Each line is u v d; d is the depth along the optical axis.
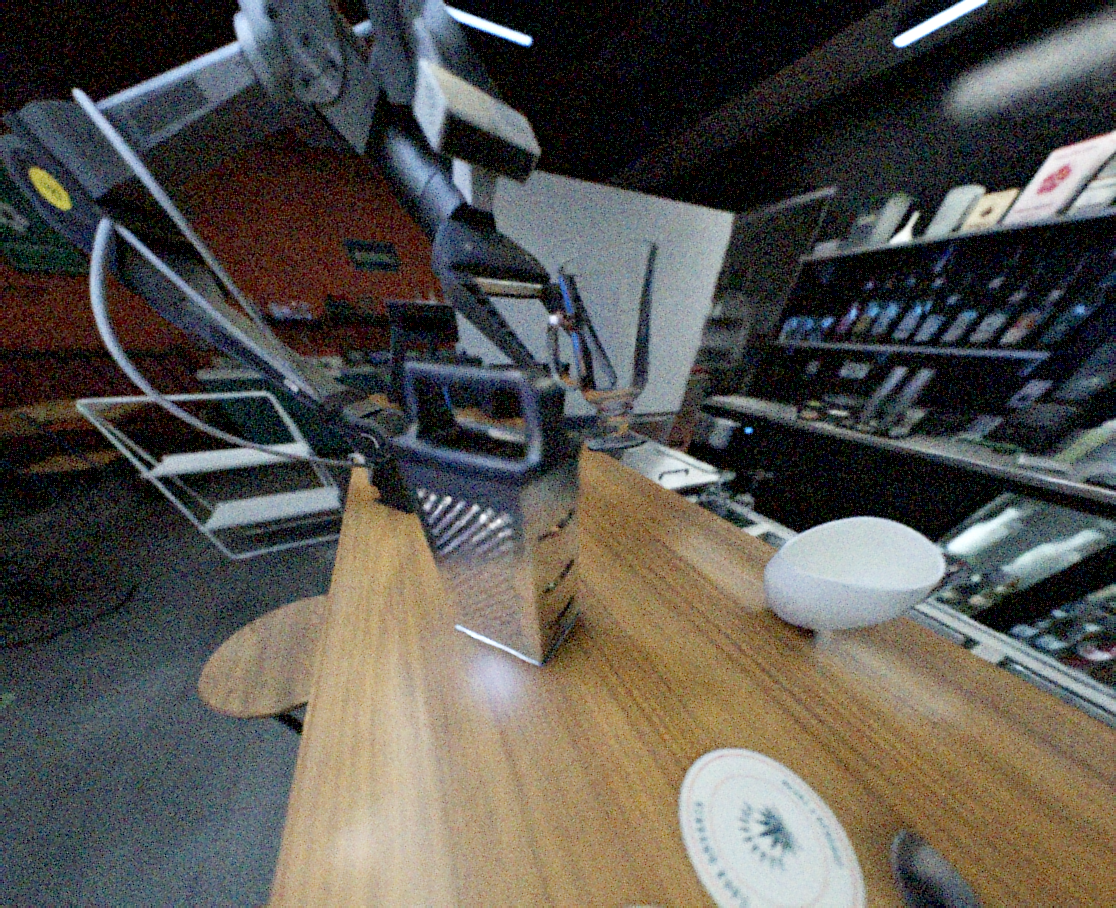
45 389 2.584
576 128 2.804
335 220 2.628
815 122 1.708
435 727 0.224
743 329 4.926
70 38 1.807
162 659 1.357
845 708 0.242
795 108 1.705
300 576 1.823
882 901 0.160
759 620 0.315
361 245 2.776
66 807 0.940
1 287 2.216
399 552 0.395
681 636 0.296
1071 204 1.183
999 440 1.349
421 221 0.251
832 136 1.669
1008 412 1.454
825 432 1.627
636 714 0.235
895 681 0.263
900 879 0.157
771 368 2.304
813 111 1.702
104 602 1.587
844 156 1.654
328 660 0.266
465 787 0.195
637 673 0.263
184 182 0.271
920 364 1.648
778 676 0.264
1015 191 1.199
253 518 1.888
